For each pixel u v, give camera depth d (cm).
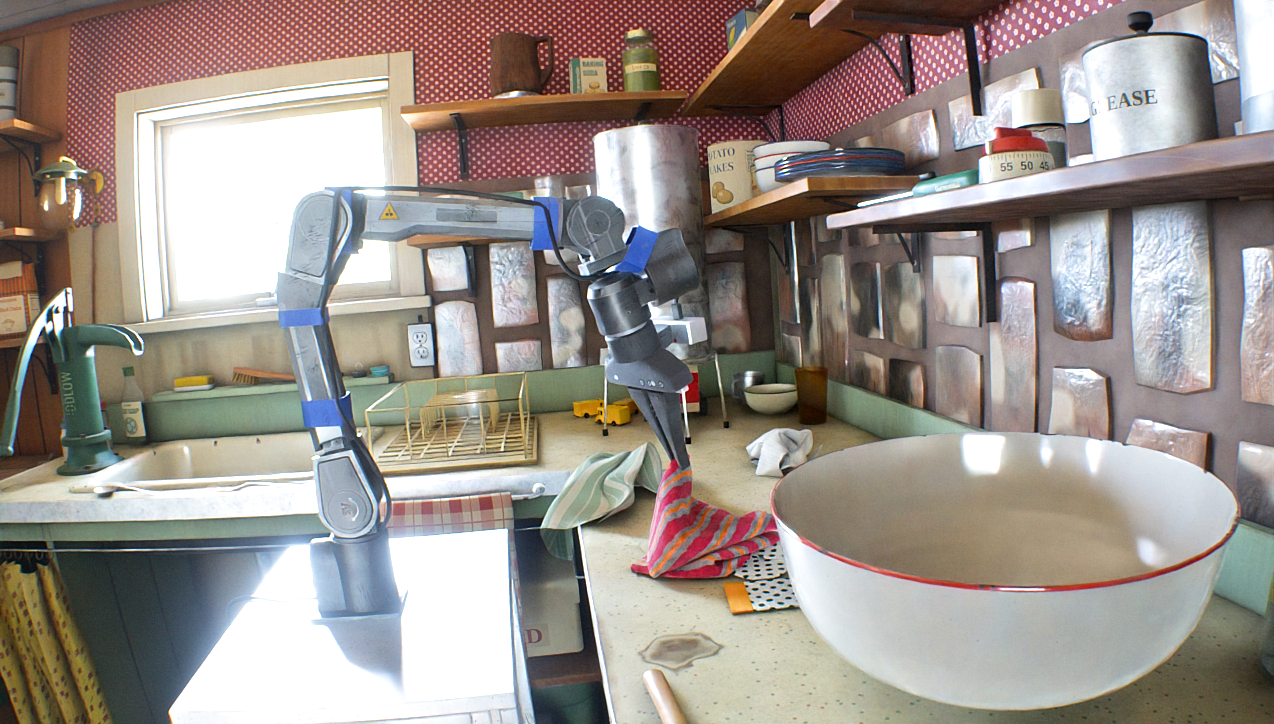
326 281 63.2
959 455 63.9
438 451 131.5
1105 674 32.9
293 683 53.9
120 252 157.9
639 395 80.1
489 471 125.4
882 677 40.0
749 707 50.3
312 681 54.5
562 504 99.1
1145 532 50.2
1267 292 49.4
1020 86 81.0
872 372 135.0
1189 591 32.2
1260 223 49.9
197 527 115.1
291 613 67.8
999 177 61.8
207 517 113.1
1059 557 56.3
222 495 113.3
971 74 89.3
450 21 169.2
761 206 122.4
